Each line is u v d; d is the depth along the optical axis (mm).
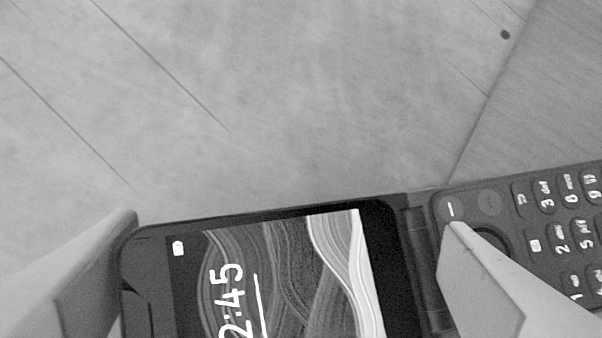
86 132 124
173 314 90
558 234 124
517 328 74
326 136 134
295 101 136
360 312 106
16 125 122
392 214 117
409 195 121
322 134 134
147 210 121
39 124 123
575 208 127
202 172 126
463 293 95
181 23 137
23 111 123
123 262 89
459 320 97
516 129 140
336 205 112
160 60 133
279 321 98
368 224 114
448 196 123
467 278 94
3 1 130
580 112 145
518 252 122
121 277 88
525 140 140
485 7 155
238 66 136
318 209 109
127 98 128
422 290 113
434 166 137
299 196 129
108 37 132
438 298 111
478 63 149
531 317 72
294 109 135
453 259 102
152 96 130
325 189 130
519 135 140
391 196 119
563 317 71
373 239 113
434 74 145
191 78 133
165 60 133
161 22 136
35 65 127
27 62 127
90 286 81
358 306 106
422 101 142
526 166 138
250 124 132
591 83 149
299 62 139
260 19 141
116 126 126
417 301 113
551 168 130
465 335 93
